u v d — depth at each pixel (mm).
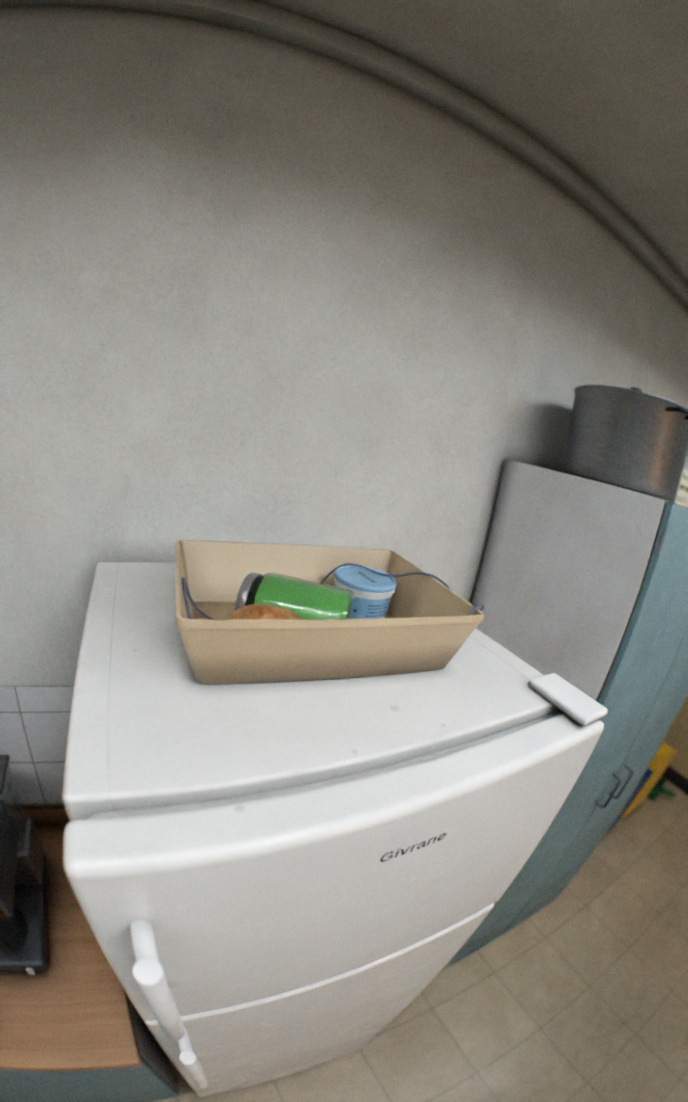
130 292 619
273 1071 686
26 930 541
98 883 222
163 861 243
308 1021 513
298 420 823
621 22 287
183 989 316
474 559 1143
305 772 350
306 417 828
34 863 640
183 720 383
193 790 308
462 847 406
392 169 707
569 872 1377
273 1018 445
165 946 274
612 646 779
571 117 617
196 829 273
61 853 780
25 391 600
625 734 953
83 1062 352
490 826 415
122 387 671
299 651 451
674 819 2024
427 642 506
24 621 716
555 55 442
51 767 822
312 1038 594
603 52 382
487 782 370
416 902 422
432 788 349
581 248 967
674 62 318
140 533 767
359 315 799
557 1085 692
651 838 1899
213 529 825
